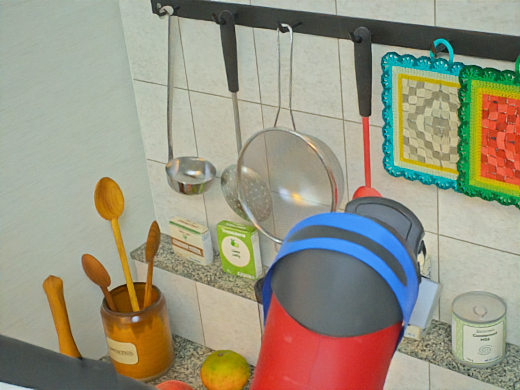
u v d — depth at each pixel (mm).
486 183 1182
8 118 1412
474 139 1167
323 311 575
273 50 1367
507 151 1144
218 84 1466
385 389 1421
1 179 1426
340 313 573
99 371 578
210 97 1490
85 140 1546
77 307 1613
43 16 1424
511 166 1149
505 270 1278
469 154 1180
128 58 1584
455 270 1332
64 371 566
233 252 1541
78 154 1540
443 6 1165
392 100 1230
